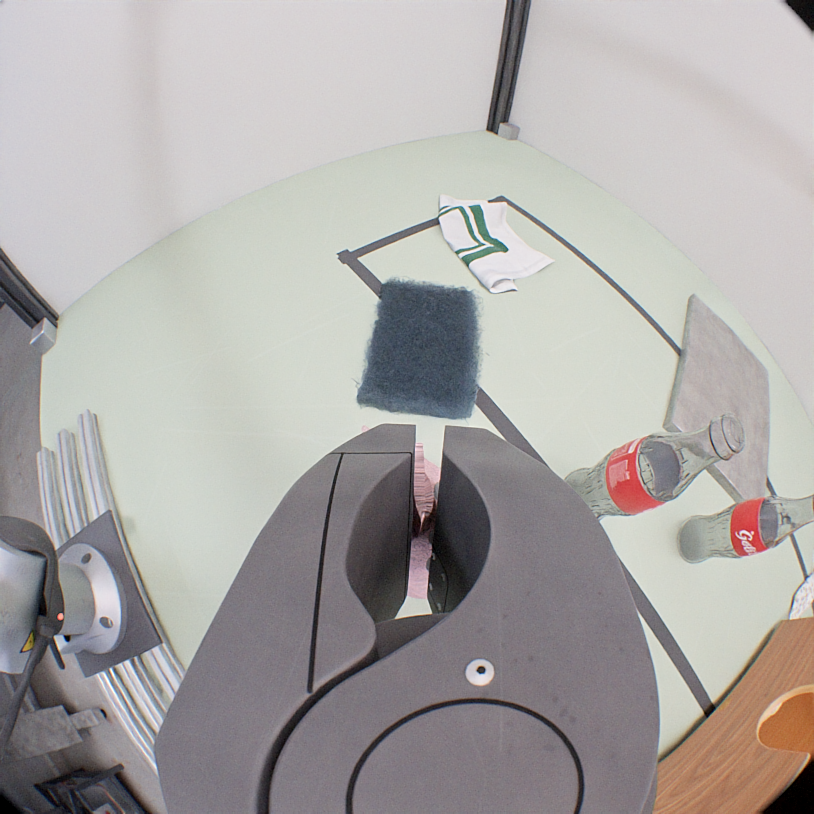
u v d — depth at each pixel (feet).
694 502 0.817
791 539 0.659
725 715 0.316
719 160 0.902
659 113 1.039
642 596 0.698
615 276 1.303
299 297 1.185
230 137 1.240
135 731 0.417
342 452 0.272
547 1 0.934
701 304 1.197
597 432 0.947
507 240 1.309
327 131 1.536
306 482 0.221
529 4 1.030
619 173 1.573
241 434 0.939
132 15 0.394
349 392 1.006
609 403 0.995
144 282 1.271
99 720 1.716
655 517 0.809
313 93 1.281
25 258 0.855
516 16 1.129
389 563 0.286
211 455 0.906
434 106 1.730
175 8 0.493
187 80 0.849
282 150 1.484
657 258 1.422
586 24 0.912
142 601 0.625
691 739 0.339
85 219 1.013
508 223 1.435
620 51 0.912
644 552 0.762
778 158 0.532
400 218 1.421
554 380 1.033
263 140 1.367
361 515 0.199
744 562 0.678
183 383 1.017
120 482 0.847
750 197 0.853
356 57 1.195
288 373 1.035
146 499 0.830
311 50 1.048
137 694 0.490
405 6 0.984
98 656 0.506
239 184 1.498
